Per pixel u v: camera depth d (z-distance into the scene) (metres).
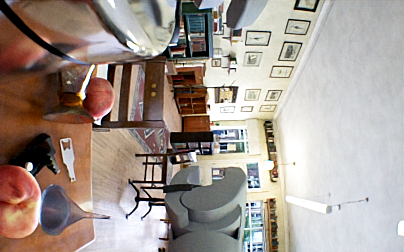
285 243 6.308
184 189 0.201
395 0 1.725
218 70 5.609
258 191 7.110
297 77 5.667
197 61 3.284
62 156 0.371
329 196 4.023
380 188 2.443
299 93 5.665
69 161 0.386
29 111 0.284
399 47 1.903
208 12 2.310
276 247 6.110
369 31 2.459
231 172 0.244
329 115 4.083
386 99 2.327
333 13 3.370
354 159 3.193
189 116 7.893
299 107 5.730
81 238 0.404
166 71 3.308
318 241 4.282
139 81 3.075
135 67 2.898
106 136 2.030
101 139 1.922
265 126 7.952
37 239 0.267
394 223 2.021
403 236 1.788
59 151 0.367
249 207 7.022
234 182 0.213
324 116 4.308
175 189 0.200
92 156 1.737
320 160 4.528
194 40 2.752
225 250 0.138
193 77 5.465
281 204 6.886
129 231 2.414
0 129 0.219
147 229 3.136
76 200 0.410
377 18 2.199
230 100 6.925
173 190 0.199
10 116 0.240
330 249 3.680
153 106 1.014
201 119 7.815
